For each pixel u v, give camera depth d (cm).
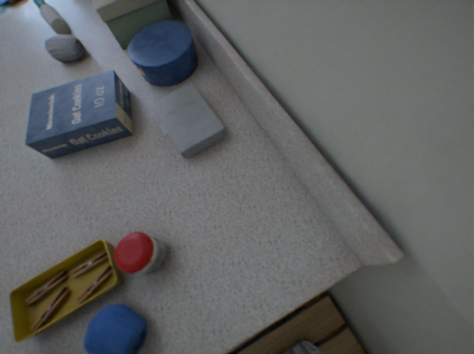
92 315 35.9
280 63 33.2
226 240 38.1
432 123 17.4
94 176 45.9
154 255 34.0
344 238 35.8
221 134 46.5
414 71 16.7
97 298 36.2
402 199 24.4
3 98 58.1
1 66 63.4
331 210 34.9
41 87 58.1
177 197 42.1
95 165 46.9
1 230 43.5
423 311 31.6
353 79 22.3
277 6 27.3
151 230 40.2
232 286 35.3
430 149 18.6
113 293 36.8
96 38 63.6
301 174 38.9
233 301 34.5
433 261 24.8
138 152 47.0
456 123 15.8
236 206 40.2
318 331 74.3
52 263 39.9
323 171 31.4
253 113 46.3
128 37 58.3
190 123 48.5
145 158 46.3
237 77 44.0
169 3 66.3
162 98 52.1
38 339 35.4
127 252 32.8
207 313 34.2
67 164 47.8
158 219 40.9
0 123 54.7
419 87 16.9
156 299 35.8
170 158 45.6
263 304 33.9
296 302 33.5
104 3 51.1
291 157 39.1
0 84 60.4
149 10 55.4
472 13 12.4
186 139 47.0
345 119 26.3
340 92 24.8
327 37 22.6
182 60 49.1
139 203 42.5
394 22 16.2
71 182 46.0
